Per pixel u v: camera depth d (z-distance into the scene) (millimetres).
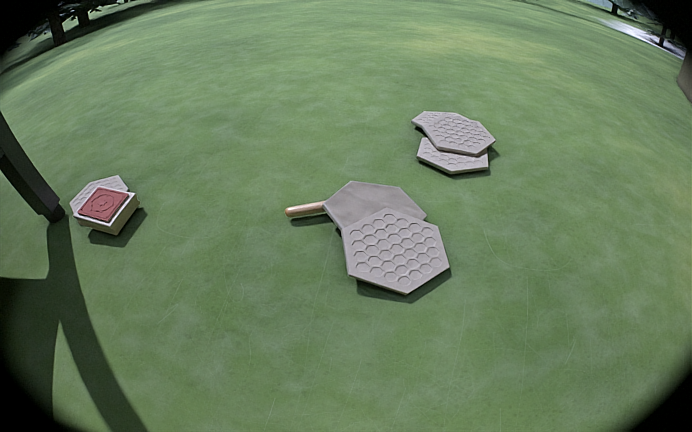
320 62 914
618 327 300
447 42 1161
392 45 1078
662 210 448
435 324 330
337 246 410
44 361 258
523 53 1138
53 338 287
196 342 311
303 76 823
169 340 310
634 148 602
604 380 251
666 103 933
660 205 458
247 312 343
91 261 385
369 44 1084
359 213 408
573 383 257
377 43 1098
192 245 411
